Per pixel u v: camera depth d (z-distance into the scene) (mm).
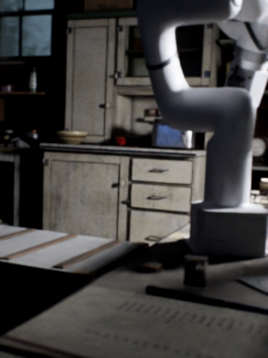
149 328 475
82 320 488
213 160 872
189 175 3047
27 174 4255
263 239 836
